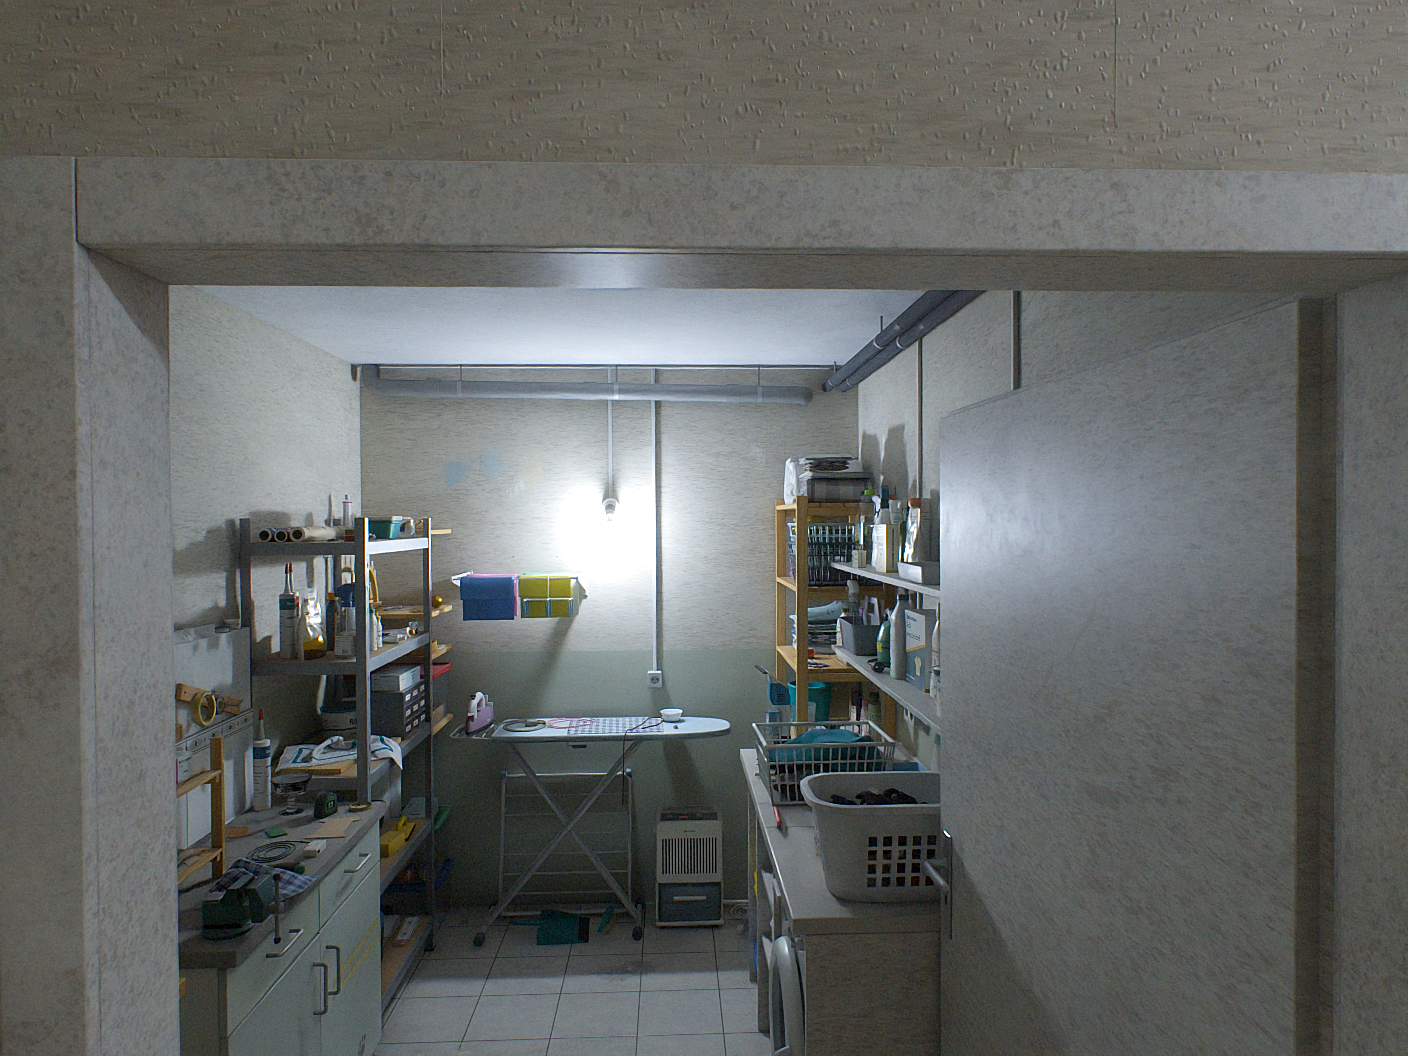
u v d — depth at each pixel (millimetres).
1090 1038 1343
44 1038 686
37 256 677
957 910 1903
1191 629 1092
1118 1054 1265
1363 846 830
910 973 2046
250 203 684
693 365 4162
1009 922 1636
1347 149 738
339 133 701
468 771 4230
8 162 675
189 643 2570
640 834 4270
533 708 4239
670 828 3965
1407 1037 782
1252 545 982
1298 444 915
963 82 723
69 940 686
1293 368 919
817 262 740
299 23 699
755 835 3530
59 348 679
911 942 2045
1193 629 1088
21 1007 685
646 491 4247
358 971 2759
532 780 3992
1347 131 737
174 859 808
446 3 704
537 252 710
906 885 2108
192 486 2710
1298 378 914
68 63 692
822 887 2203
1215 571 1046
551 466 4225
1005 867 1652
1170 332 1617
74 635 683
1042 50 725
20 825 683
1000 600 1667
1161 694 1155
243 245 687
